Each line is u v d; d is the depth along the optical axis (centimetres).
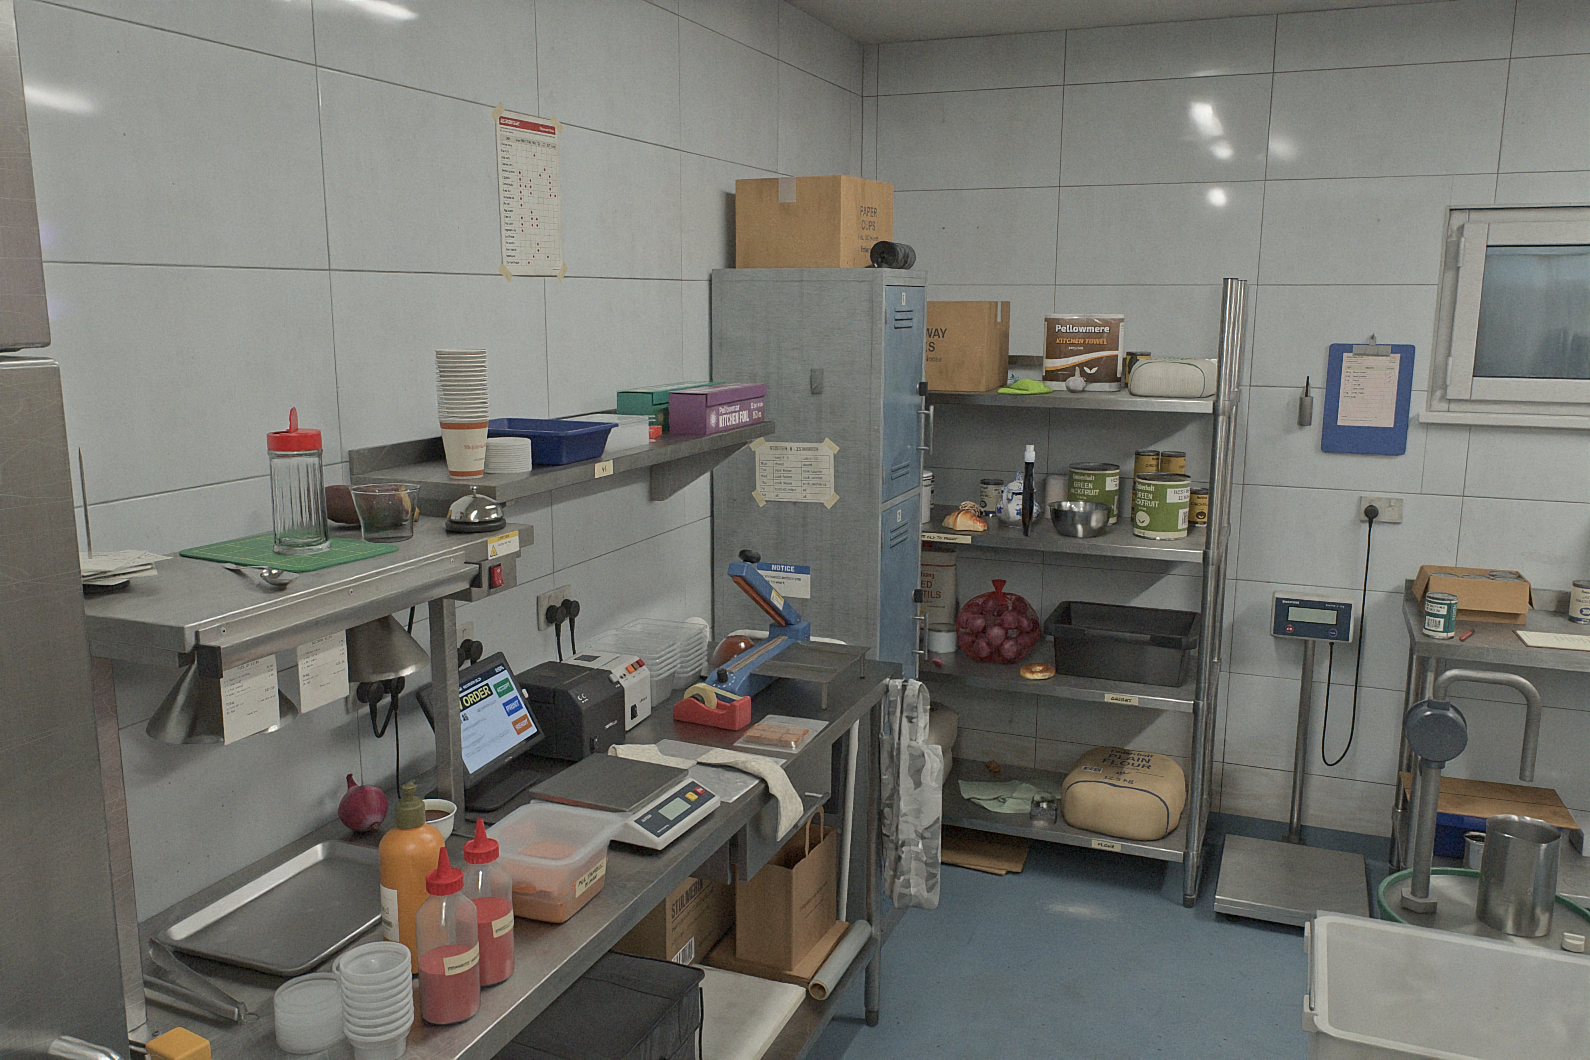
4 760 73.3
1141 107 383.2
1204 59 374.5
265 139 183.4
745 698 250.7
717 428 268.4
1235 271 381.3
